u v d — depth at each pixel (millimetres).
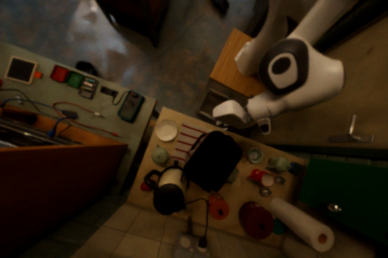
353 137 561
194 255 397
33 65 587
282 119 1098
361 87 625
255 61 572
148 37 1495
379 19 650
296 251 576
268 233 577
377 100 552
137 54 1476
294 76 221
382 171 364
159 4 1352
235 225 643
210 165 362
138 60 1475
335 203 438
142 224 488
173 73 1514
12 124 361
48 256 300
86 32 1424
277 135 1087
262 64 247
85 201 454
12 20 1350
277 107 278
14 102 582
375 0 639
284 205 594
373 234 341
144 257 368
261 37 476
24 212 262
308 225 465
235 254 504
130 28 1476
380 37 622
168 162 617
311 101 238
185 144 627
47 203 307
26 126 386
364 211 370
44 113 592
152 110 649
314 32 250
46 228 330
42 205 296
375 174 374
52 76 597
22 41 1354
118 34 1460
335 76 203
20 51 590
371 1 658
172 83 1509
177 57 1524
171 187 399
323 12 228
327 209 453
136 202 596
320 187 498
